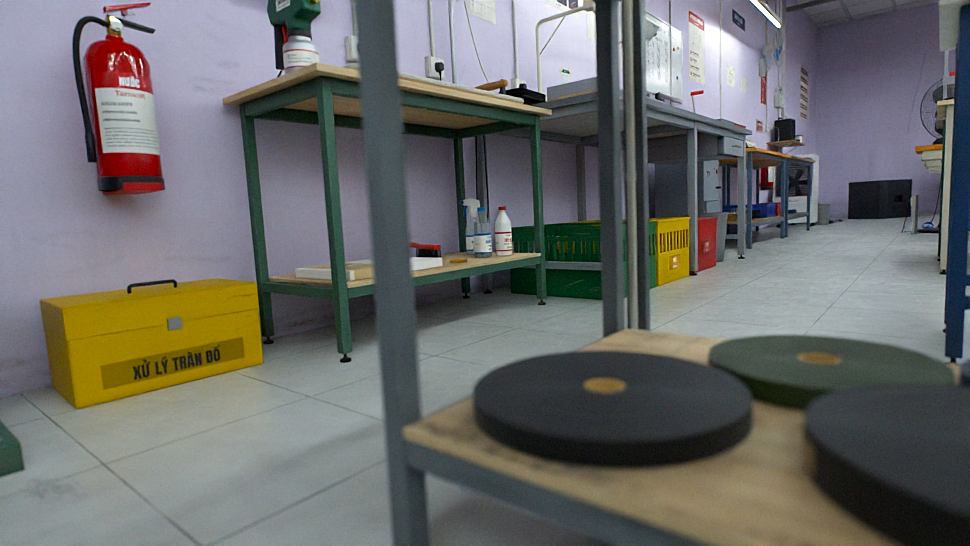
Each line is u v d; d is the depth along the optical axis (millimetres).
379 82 529
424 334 1818
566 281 2415
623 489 420
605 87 907
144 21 1549
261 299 1769
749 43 6295
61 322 1218
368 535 683
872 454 378
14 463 912
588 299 2345
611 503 412
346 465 880
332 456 917
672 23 4516
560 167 3264
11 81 1333
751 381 594
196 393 1300
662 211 4163
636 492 415
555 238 2425
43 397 1329
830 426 428
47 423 1145
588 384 602
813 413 455
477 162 2594
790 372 603
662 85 4379
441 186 2492
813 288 2339
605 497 415
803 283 2486
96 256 1479
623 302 958
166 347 1353
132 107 1386
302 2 1429
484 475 498
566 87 2223
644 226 1029
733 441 479
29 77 1359
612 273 939
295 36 1475
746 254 3915
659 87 4335
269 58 1838
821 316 1791
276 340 1840
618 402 538
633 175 1012
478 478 503
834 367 613
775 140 7176
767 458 458
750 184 4304
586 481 435
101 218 1485
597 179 3621
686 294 2348
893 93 8979
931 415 439
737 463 452
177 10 1614
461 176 2477
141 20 1543
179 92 1626
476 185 2520
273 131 1858
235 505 772
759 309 1954
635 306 1041
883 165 9176
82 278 1457
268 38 1833
